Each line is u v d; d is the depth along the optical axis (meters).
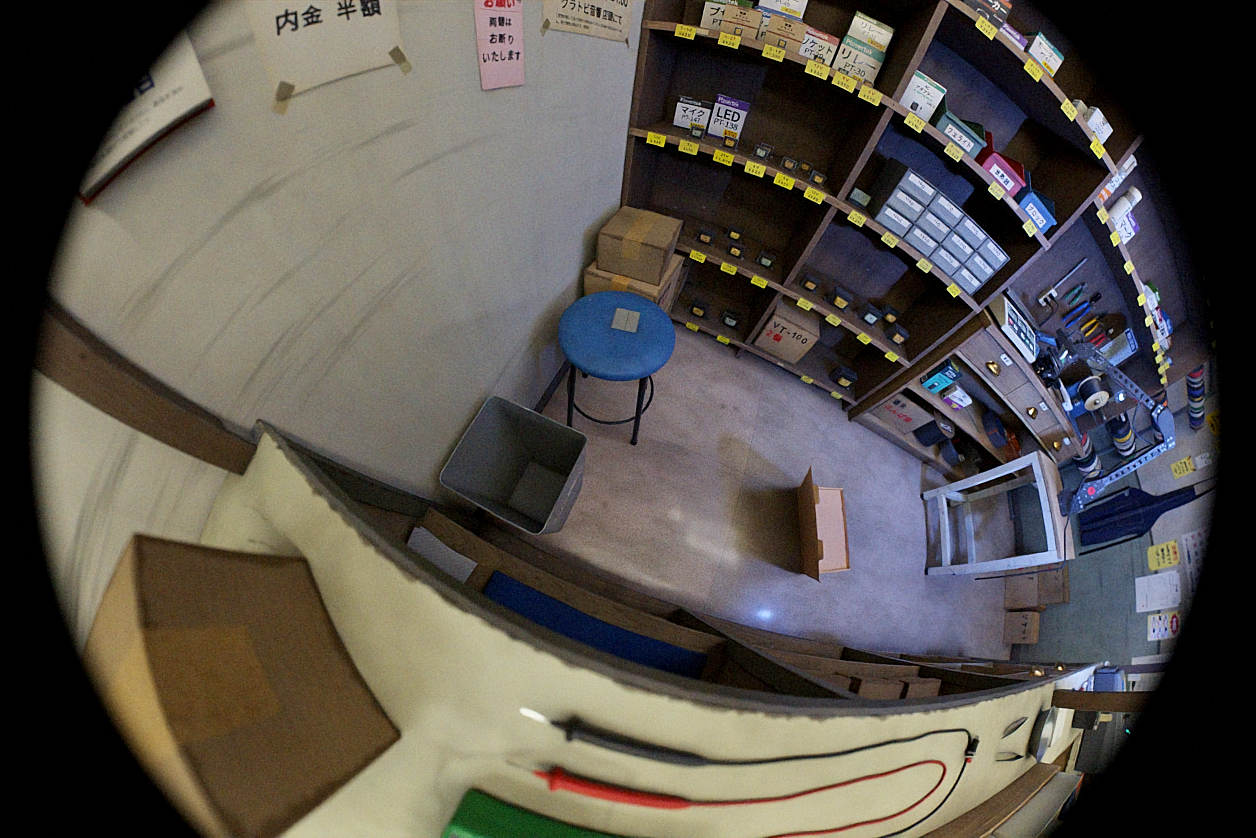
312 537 0.139
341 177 0.153
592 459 0.999
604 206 0.758
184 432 0.078
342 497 0.195
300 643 0.082
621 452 1.021
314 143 0.106
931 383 0.837
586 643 0.429
